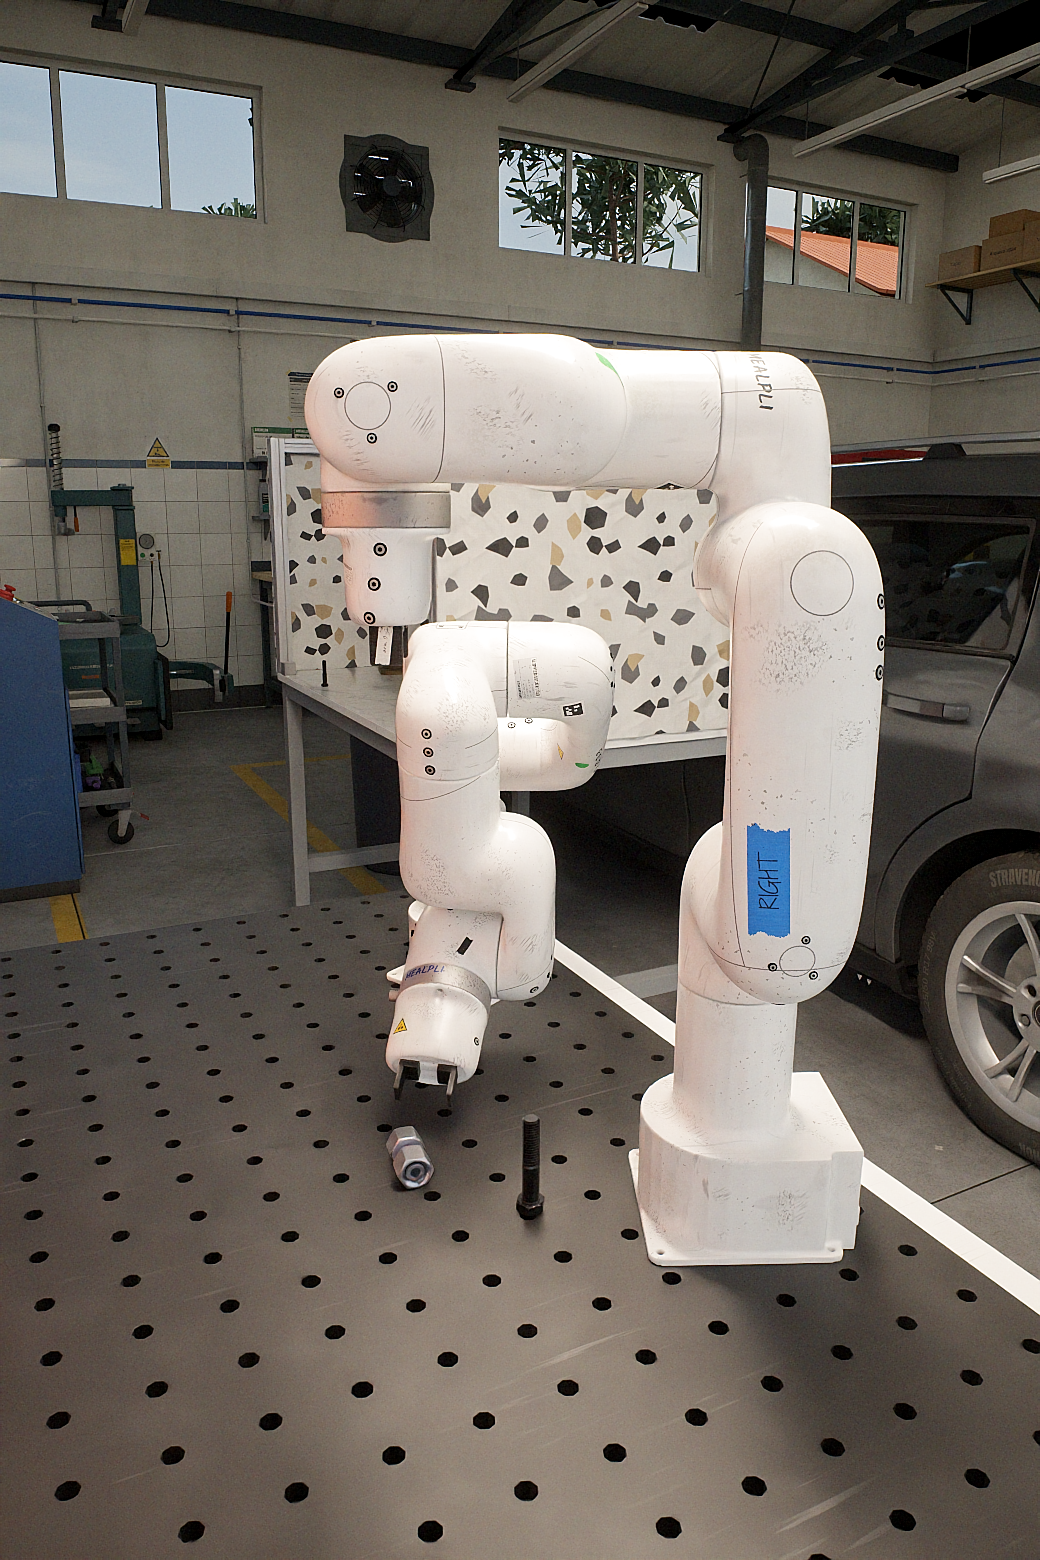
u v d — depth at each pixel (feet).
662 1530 1.716
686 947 2.335
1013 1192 6.785
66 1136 2.774
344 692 9.481
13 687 11.406
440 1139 2.781
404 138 22.812
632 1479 1.780
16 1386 1.959
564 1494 1.752
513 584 6.977
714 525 2.142
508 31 20.589
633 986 8.179
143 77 20.602
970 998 7.521
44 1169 2.631
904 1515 1.718
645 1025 3.412
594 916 11.541
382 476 1.902
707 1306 2.185
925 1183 6.890
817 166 27.541
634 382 1.976
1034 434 7.691
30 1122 2.836
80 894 12.118
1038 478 7.398
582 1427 1.887
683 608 7.589
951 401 30.206
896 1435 1.864
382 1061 3.180
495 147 23.725
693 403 1.975
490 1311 2.171
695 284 26.681
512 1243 2.379
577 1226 2.438
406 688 2.677
